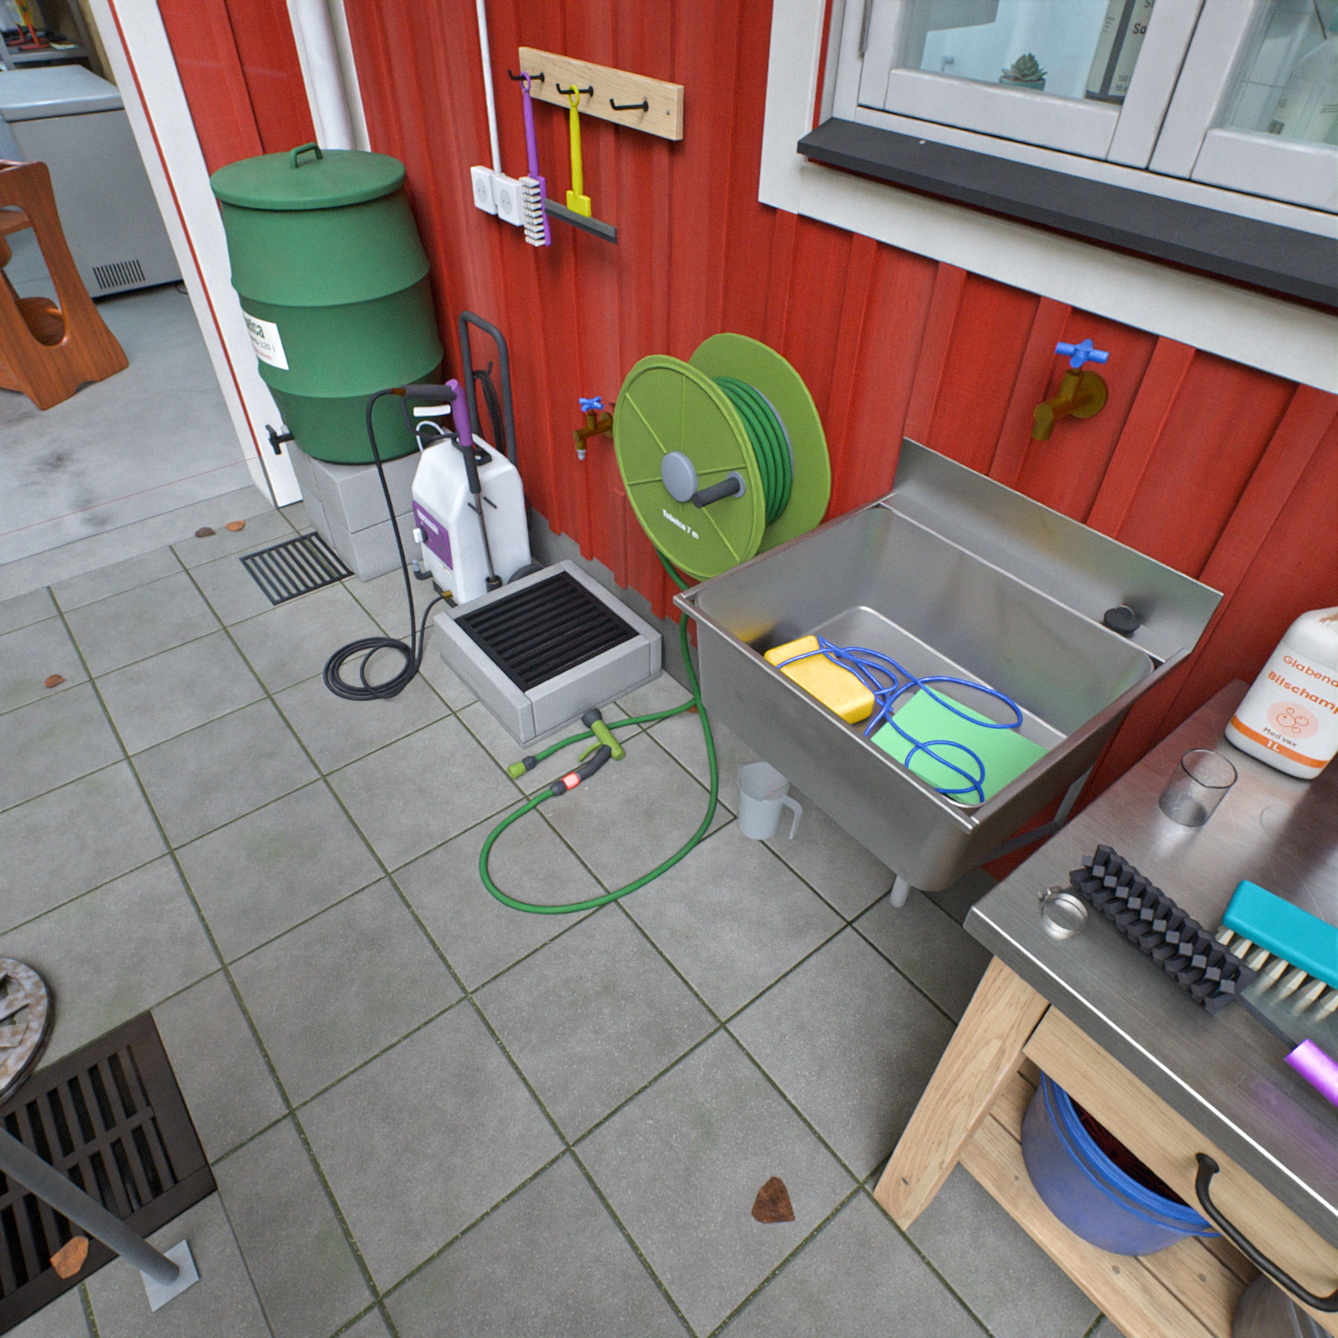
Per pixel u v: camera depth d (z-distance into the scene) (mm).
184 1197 1482
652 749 2237
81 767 2172
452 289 2506
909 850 1108
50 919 1864
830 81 1301
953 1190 1502
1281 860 945
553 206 1821
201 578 2741
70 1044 1669
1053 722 1350
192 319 4249
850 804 1169
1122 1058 816
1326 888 920
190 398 3637
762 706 1234
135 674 2420
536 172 1833
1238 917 841
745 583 1338
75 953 1807
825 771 1180
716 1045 1681
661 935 1851
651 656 2356
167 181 2348
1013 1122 1383
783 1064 1656
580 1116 1583
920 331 1341
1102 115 1044
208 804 2092
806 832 2051
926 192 1239
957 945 1842
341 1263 1415
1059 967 851
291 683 2399
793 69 1309
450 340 2623
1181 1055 790
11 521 2960
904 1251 1435
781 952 1825
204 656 2477
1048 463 1264
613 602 2432
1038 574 1317
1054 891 900
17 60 4428
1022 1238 1451
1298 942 822
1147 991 834
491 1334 1350
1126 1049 807
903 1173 1365
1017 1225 1464
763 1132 1567
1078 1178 1186
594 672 2239
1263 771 1038
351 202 2097
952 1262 1425
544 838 2030
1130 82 1008
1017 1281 1407
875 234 1316
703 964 1804
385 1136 1556
